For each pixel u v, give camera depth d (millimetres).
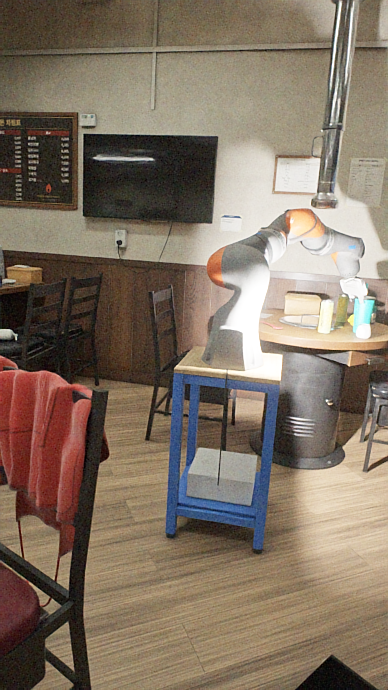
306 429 2469
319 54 2933
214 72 3094
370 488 2309
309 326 2405
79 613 974
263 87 3044
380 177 2990
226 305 1740
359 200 3044
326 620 1485
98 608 1475
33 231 3617
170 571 1656
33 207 3578
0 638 821
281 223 1978
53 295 3688
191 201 3220
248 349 1745
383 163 2970
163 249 3372
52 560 1674
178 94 3173
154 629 1410
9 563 1092
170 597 1538
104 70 3254
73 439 958
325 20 2889
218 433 2840
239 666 1306
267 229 1861
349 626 1467
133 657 1313
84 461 936
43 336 3143
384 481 2387
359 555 1806
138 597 1530
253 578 1648
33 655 920
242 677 1274
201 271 3373
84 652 1010
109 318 3617
